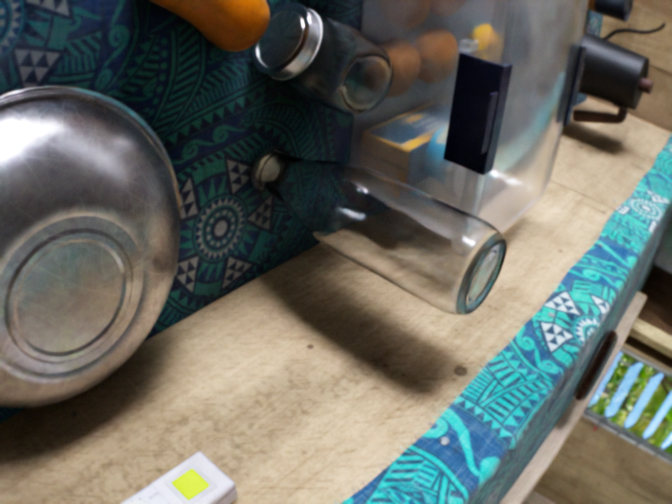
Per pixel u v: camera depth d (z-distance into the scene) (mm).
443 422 447
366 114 695
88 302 378
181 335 577
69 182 331
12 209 304
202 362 548
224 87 505
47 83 364
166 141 481
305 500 428
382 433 493
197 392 515
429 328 618
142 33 410
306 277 679
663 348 1050
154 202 402
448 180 659
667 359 1054
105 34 384
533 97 1112
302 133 619
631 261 675
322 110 628
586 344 549
